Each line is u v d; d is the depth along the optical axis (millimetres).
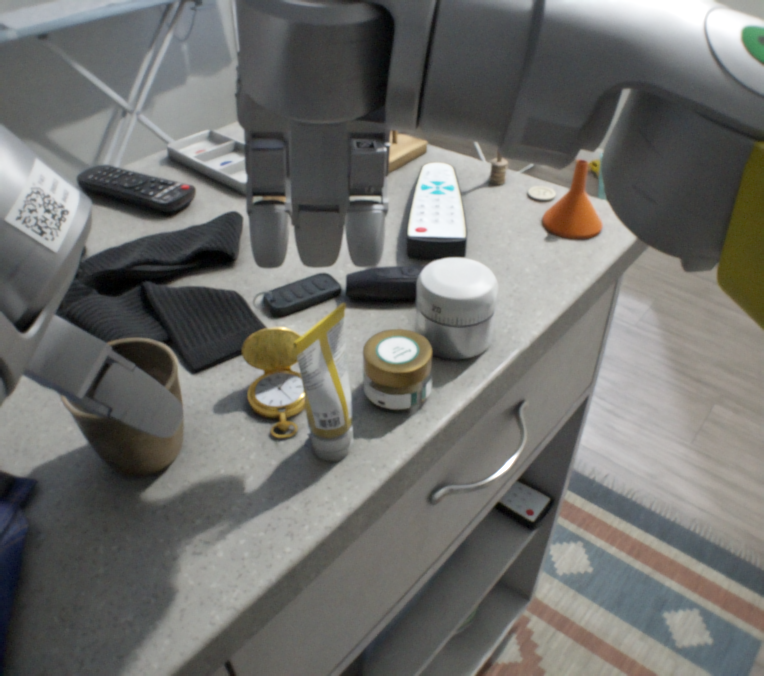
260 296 581
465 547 942
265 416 459
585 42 171
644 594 1290
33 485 403
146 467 407
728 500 1477
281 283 597
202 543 378
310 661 492
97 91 2418
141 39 2466
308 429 452
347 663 556
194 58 2696
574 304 577
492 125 196
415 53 182
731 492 1495
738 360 1882
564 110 182
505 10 177
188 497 405
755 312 188
